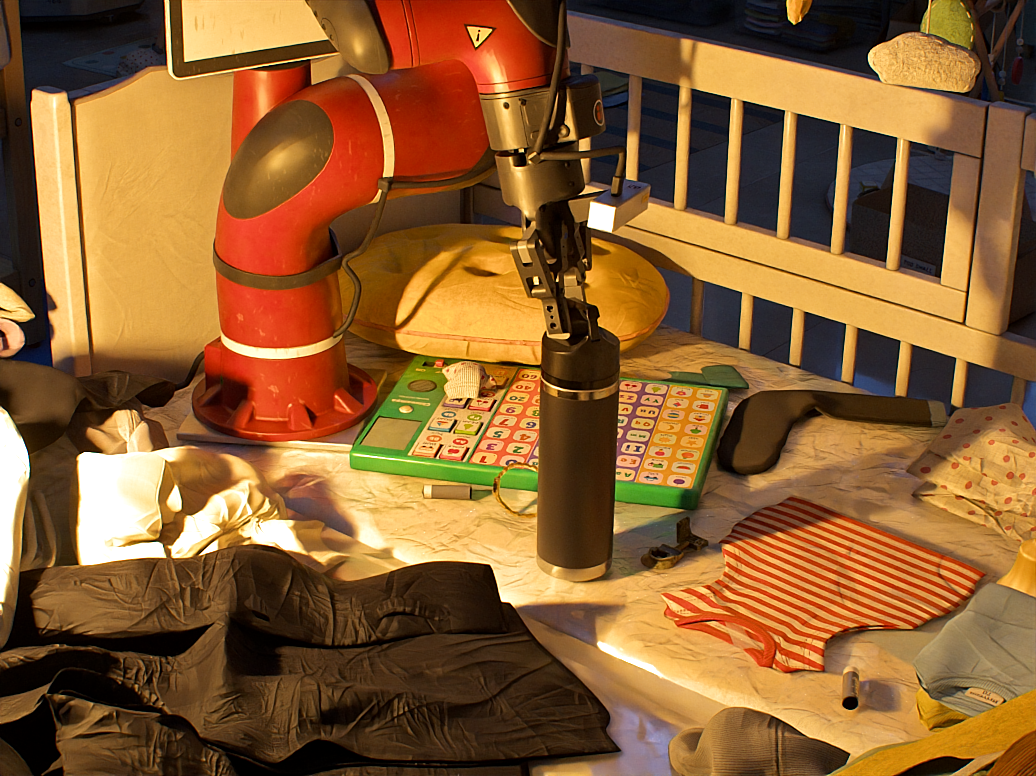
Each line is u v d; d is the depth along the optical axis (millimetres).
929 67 1492
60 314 2008
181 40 1812
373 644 1558
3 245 4180
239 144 1920
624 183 1655
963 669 1540
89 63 5635
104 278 2031
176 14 1798
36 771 1344
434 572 1613
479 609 1601
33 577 1526
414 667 1524
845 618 1677
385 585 1595
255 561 1566
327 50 1909
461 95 1897
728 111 5186
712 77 2171
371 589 1594
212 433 1996
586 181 2358
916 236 3820
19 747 1344
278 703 1449
